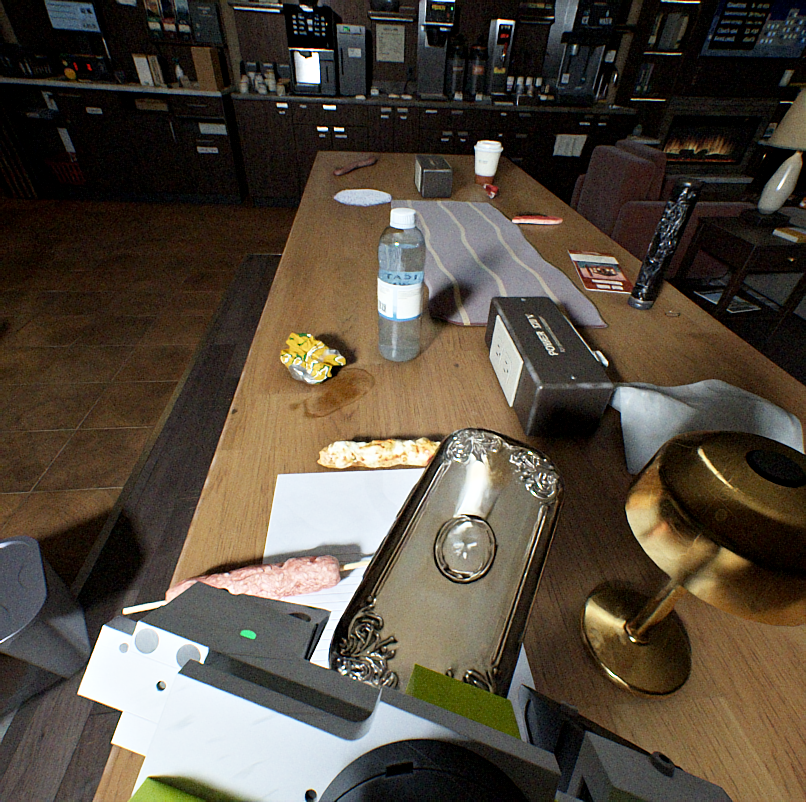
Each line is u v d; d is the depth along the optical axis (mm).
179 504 1529
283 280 835
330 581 355
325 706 115
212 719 106
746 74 4197
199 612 132
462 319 734
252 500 438
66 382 2025
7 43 3584
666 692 311
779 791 284
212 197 4213
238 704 105
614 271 934
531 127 3955
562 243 1063
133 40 3844
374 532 414
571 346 542
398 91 4204
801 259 2246
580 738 142
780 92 4179
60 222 3647
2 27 3743
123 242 3375
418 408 558
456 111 3795
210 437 1787
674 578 229
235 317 2552
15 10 3678
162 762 106
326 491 449
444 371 624
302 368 579
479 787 93
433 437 519
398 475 470
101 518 1473
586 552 408
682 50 4032
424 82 3999
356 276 862
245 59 3974
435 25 3641
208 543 399
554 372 497
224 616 134
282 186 4071
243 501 436
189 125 4012
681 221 703
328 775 104
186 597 137
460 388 595
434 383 601
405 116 3812
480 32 4006
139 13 3744
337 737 104
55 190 4065
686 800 126
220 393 2008
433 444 473
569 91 4035
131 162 3915
